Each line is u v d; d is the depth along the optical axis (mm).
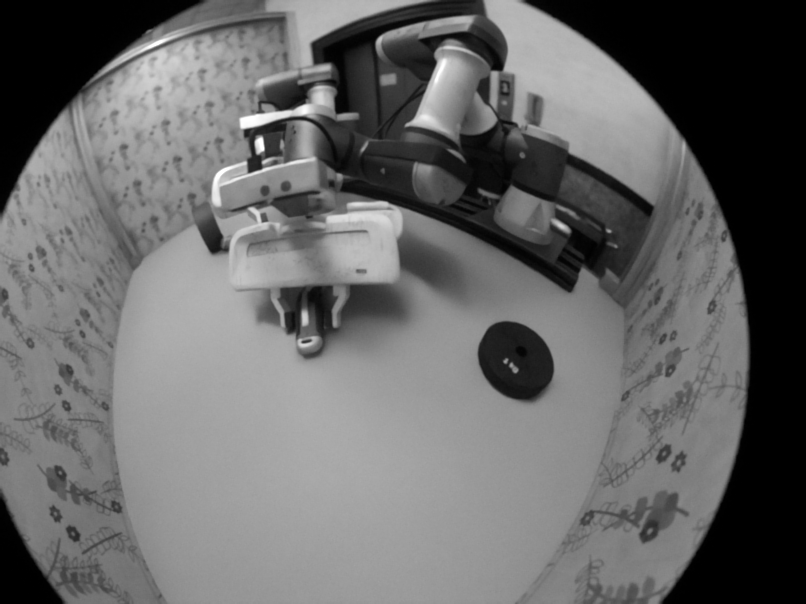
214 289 345
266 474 178
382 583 122
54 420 87
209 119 402
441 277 309
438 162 150
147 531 130
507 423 187
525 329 220
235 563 128
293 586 120
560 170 200
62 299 147
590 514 105
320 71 218
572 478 143
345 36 652
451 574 120
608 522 76
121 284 406
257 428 204
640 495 60
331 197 208
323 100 270
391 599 112
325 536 147
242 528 149
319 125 149
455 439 185
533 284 297
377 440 192
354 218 205
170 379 244
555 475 150
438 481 167
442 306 276
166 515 146
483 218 358
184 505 156
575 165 627
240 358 253
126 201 392
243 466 182
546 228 282
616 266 774
